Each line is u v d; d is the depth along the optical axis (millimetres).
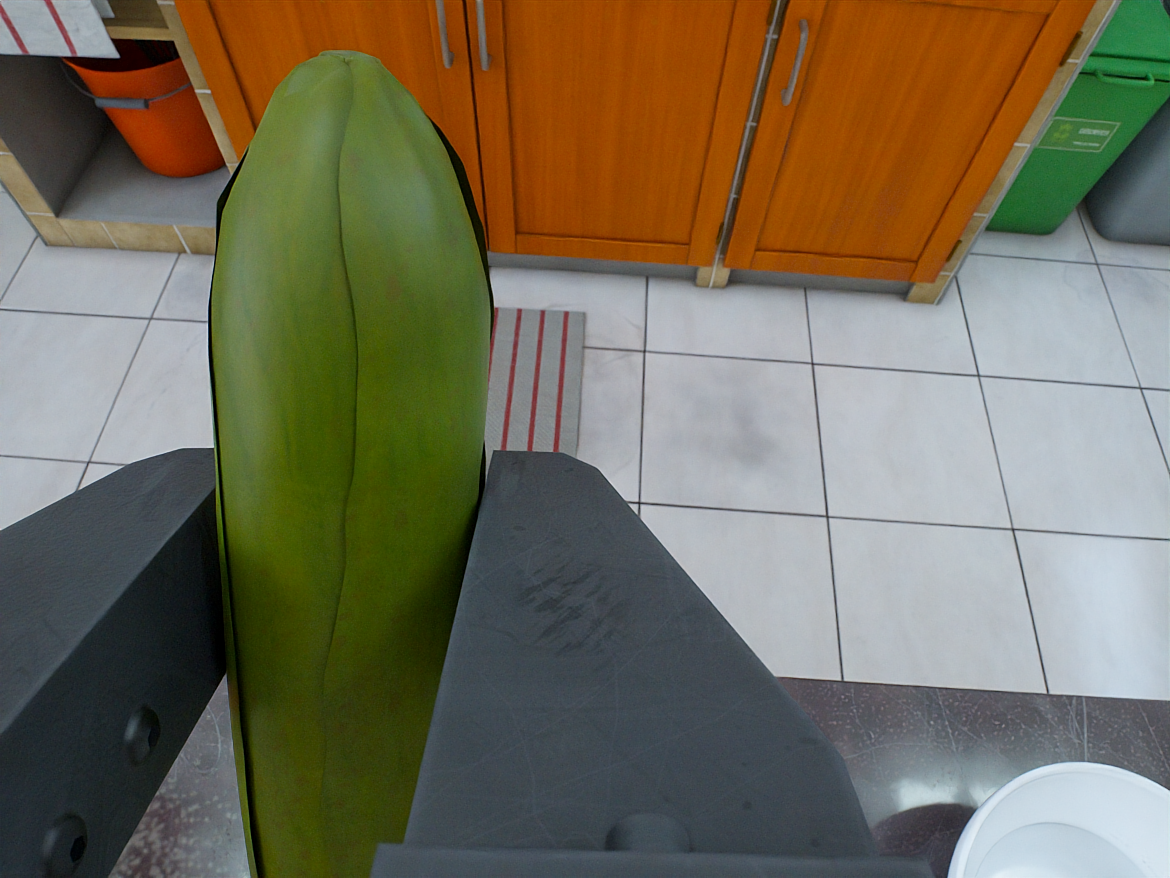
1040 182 1568
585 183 1367
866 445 1419
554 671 74
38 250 1611
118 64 1569
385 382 86
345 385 84
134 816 86
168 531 95
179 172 1594
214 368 90
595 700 71
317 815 104
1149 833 284
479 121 1264
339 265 81
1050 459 1413
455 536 99
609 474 1377
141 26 1208
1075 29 1062
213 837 314
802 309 1576
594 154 1314
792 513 1349
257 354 83
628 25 1117
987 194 1346
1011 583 1291
